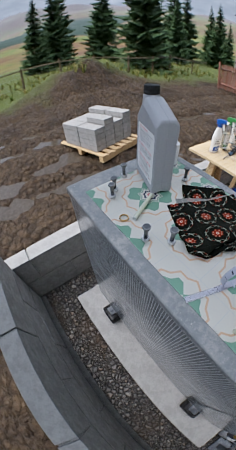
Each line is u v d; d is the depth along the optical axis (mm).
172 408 791
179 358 442
